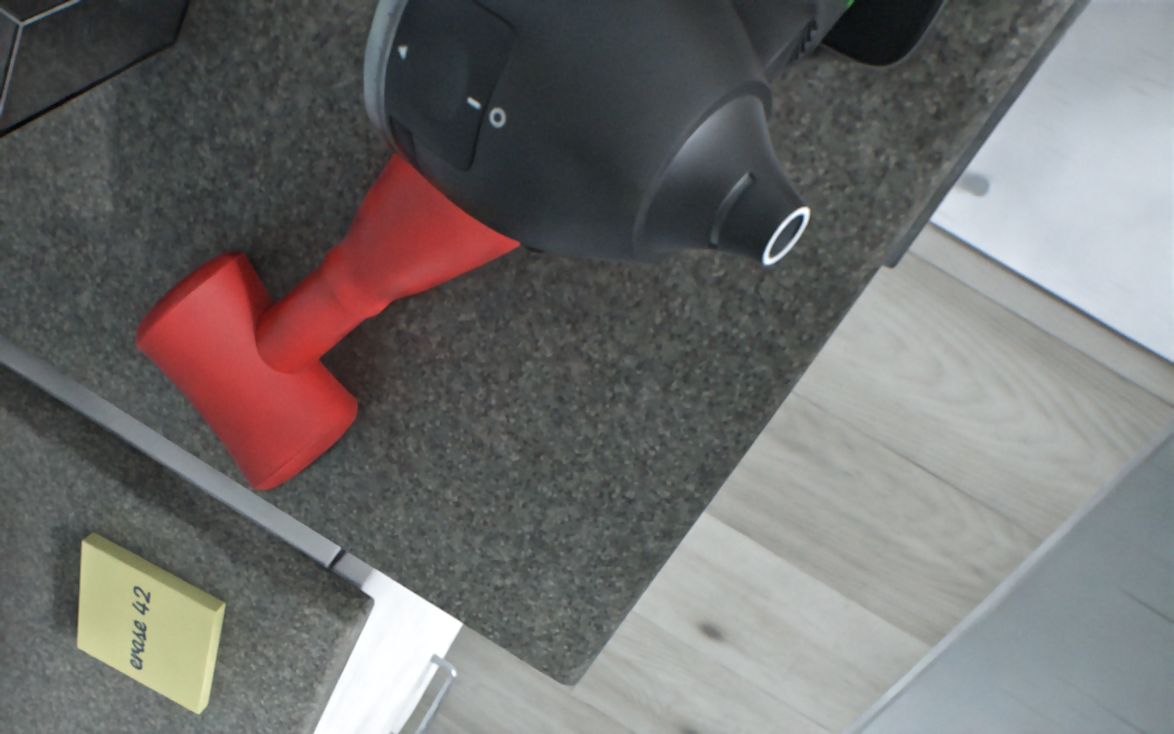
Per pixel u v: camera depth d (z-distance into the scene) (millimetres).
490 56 159
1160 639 408
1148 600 402
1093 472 1189
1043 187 1049
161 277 444
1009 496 1244
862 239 325
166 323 393
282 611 539
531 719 1763
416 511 455
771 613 1464
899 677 1436
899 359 1212
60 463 548
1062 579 412
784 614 1457
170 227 428
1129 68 974
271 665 566
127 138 414
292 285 419
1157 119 985
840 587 1400
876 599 1388
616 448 399
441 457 434
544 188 166
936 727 472
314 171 389
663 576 1503
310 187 393
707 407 376
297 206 399
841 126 310
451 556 461
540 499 426
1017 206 1068
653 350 372
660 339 369
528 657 474
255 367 398
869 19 287
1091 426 1164
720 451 383
